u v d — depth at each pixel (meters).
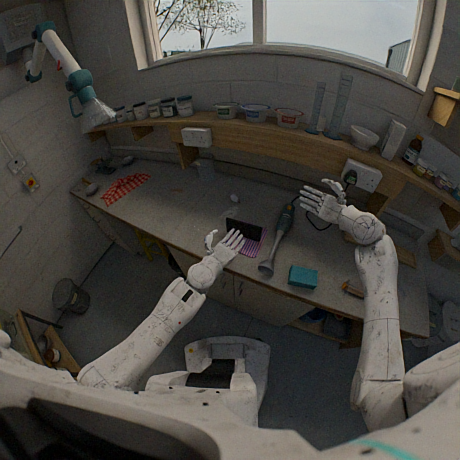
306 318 1.083
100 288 1.544
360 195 0.776
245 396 0.194
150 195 0.998
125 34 0.500
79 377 0.189
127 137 1.224
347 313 0.536
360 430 0.631
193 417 0.077
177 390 0.187
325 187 0.858
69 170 1.113
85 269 1.578
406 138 0.443
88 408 0.060
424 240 0.681
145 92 0.827
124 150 1.345
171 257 1.474
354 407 0.164
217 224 0.827
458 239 0.504
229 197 0.941
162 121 0.754
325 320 1.194
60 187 1.085
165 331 0.335
